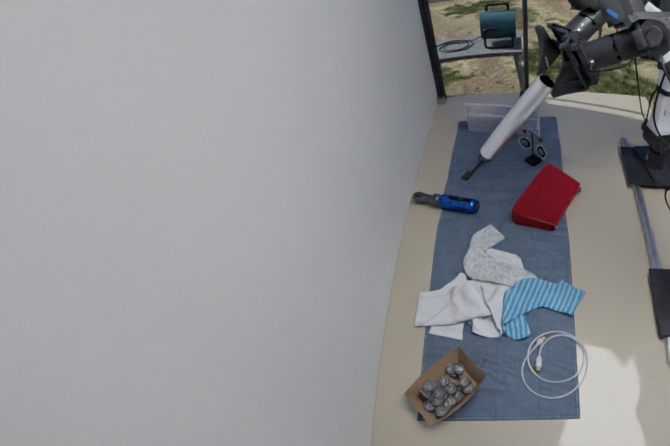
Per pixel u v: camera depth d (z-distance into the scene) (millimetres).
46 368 117
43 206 95
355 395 709
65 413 135
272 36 296
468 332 861
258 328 411
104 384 178
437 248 946
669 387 814
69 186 112
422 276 918
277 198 420
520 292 879
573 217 979
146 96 156
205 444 309
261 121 343
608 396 809
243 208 353
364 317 752
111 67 107
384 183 808
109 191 154
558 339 853
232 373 361
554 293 884
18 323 91
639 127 1139
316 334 562
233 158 312
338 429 632
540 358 824
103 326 175
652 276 882
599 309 880
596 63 485
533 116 1026
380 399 810
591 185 1024
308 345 538
